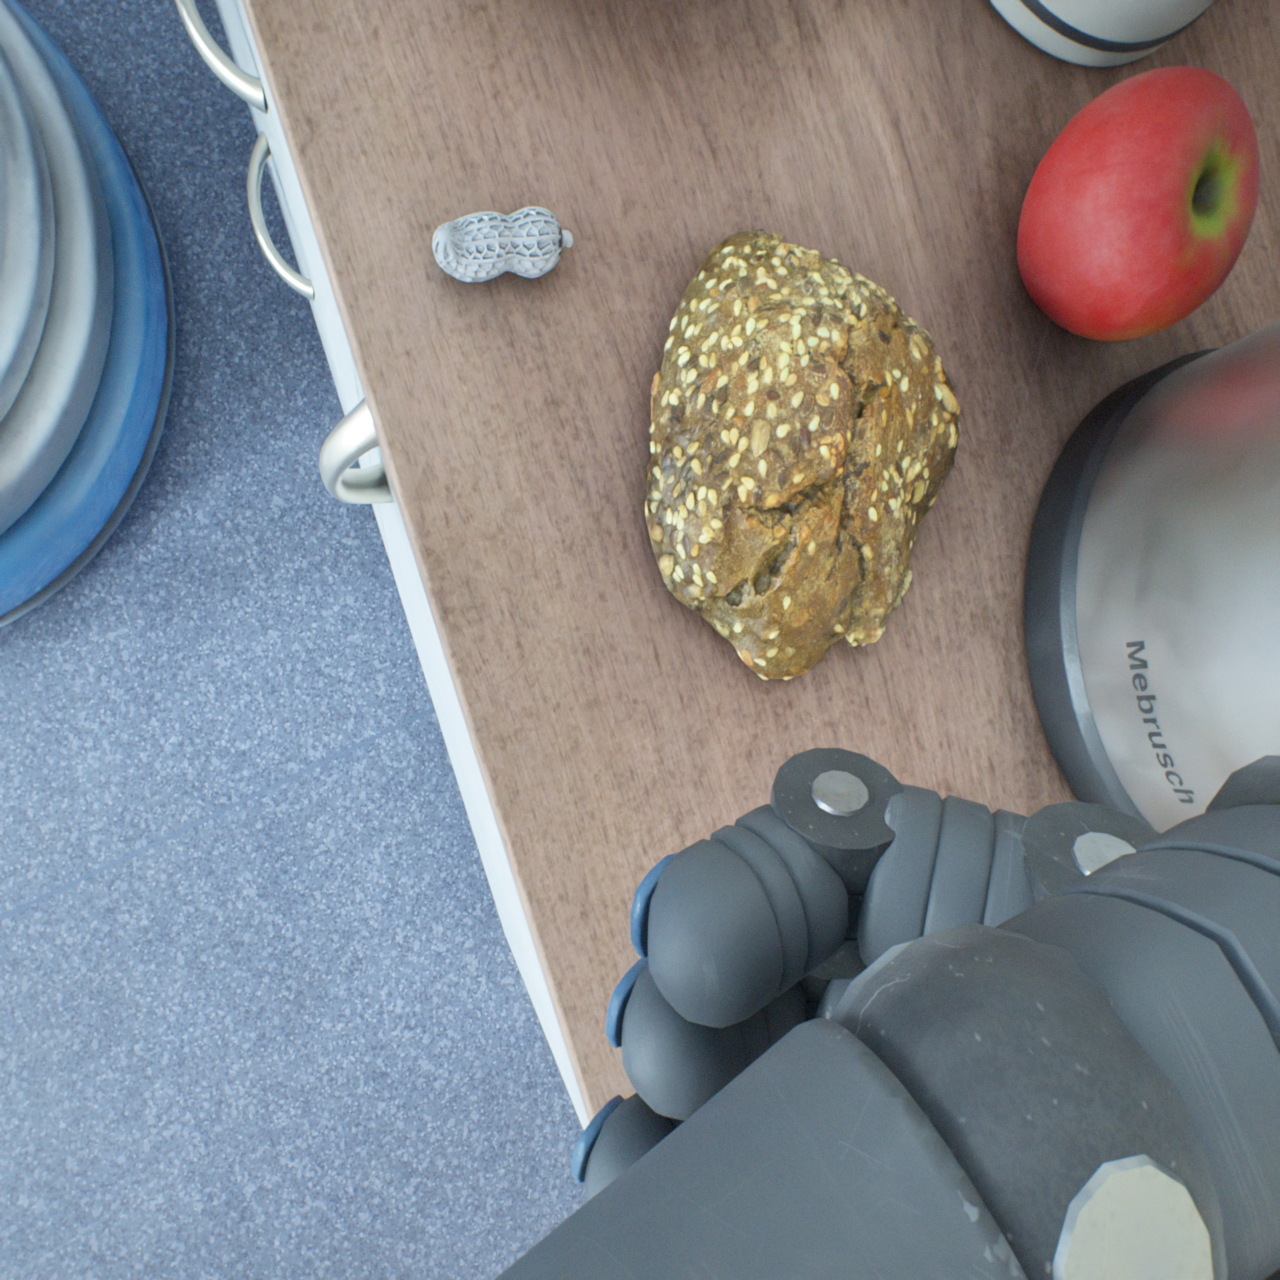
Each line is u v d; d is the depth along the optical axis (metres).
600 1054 0.286
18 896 1.018
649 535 0.297
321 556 1.111
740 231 0.295
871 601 0.294
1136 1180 0.060
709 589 0.280
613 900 0.289
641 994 0.134
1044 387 0.336
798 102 0.317
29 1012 1.016
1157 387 0.312
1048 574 0.316
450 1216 1.116
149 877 1.050
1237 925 0.071
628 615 0.294
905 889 0.120
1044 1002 0.066
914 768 0.317
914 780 0.317
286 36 0.275
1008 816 0.126
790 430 0.266
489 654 0.283
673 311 0.302
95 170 0.920
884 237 0.323
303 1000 1.085
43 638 1.034
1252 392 0.258
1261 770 0.094
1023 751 0.328
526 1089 1.145
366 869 1.109
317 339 1.120
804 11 0.318
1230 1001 0.068
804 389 0.267
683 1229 0.061
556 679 0.288
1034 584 0.322
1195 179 0.278
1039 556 0.322
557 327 0.292
